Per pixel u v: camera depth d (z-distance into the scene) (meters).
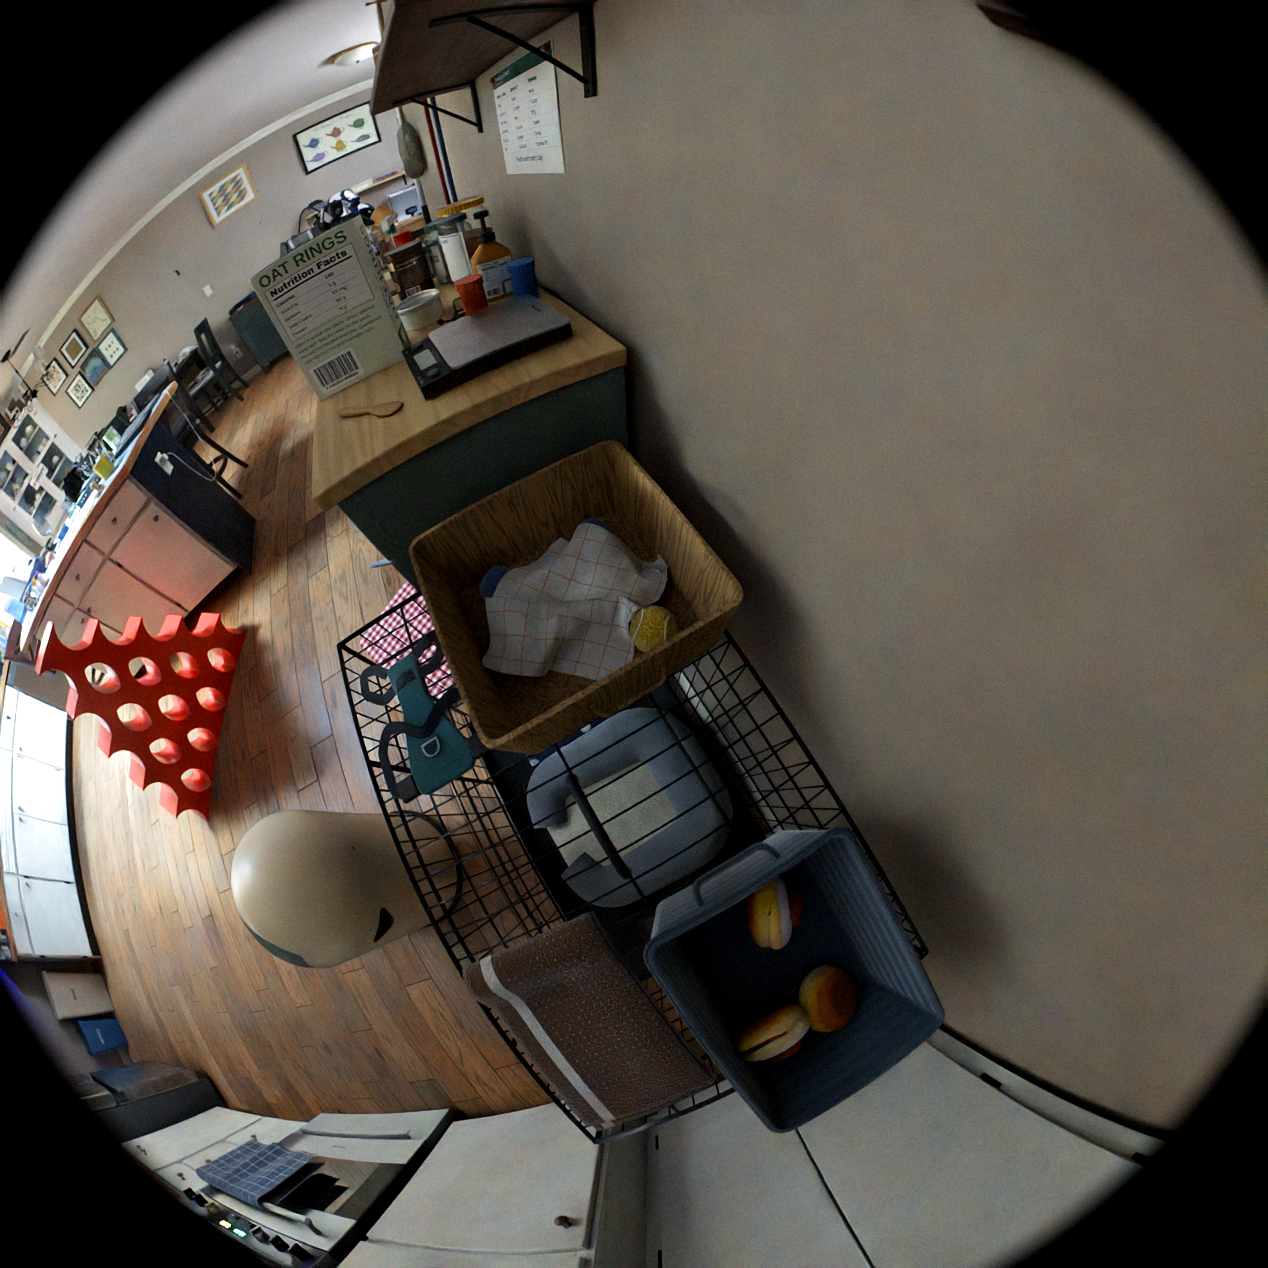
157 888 0.782
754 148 0.144
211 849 0.927
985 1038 0.326
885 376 0.207
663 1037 0.359
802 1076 0.268
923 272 0.134
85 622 0.685
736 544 0.525
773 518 0.420
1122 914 0.119
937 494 0.222
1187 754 0.081
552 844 1.024
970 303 0.123
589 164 0.267
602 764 0.980
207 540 1.111
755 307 0.264
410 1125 0.500
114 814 0.868
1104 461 0.102
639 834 0.953
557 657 0.562
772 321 0.260
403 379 0.451
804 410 0.293
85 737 1.012
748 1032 0.302
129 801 0.925
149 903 0.730
